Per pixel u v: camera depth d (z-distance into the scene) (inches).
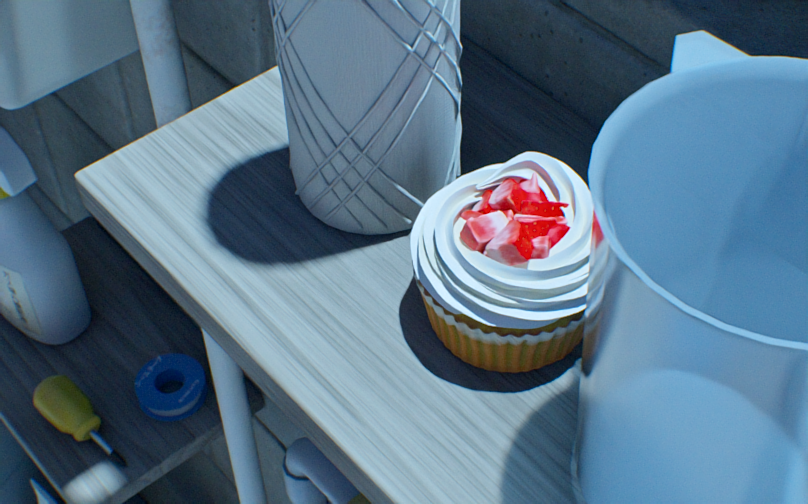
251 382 41.16
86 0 27.80
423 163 17.51
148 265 18.56
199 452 51.90
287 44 16.35
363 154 17.00
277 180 19.10
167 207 18.76
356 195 17.64
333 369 16.72
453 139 17.93
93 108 39.52
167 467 39.44
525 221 15.66
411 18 15.55
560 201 16.09
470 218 16.13
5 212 38.57
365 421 16.16
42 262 39.46
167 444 39.49
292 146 17.94
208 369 41.41
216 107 20.22
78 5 27.73
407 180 17.56
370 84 16.16
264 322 17.27
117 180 19.15
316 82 16.36
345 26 15.50
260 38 28.05
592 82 19.42
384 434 16.03
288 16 15.90
